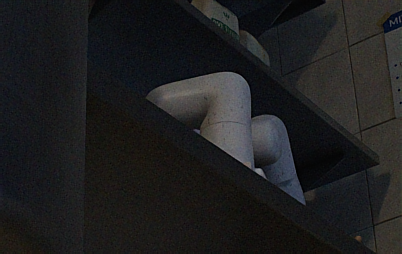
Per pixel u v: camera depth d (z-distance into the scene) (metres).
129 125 1.153
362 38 2.683
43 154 0.551
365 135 2.553
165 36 1.973
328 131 2.283
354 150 2.357
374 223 2.432
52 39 0.595
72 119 0.610
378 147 2.514
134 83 2.100
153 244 1.405
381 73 2.600
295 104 2.188
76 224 0.591
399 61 2.577
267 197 1.329
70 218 0.578
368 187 2.487
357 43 2.689
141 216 1.336
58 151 0.573
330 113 2.647
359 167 2.423
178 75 2.082
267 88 2.134
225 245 1.417
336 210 2.514
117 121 1.145
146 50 2.008
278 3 2.685
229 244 1.415
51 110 0.573
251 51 2.224
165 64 2.049
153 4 1.891
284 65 2.810
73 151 0.604
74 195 0.594
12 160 0.519
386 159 2.486
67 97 0.604
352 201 2.496
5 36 0.545
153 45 1.996
